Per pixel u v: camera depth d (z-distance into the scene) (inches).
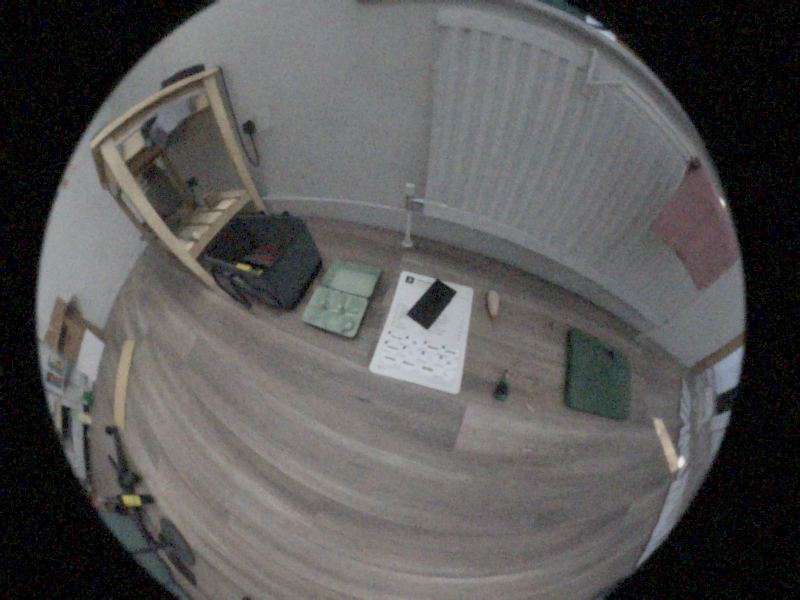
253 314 20.75
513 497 11.05
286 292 18.19
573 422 13.61
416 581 6.86
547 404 15.08
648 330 14.00
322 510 11.38
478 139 10.31
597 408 12.90
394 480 13.07
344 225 27.26
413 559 8.61
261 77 8.45
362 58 7.67
